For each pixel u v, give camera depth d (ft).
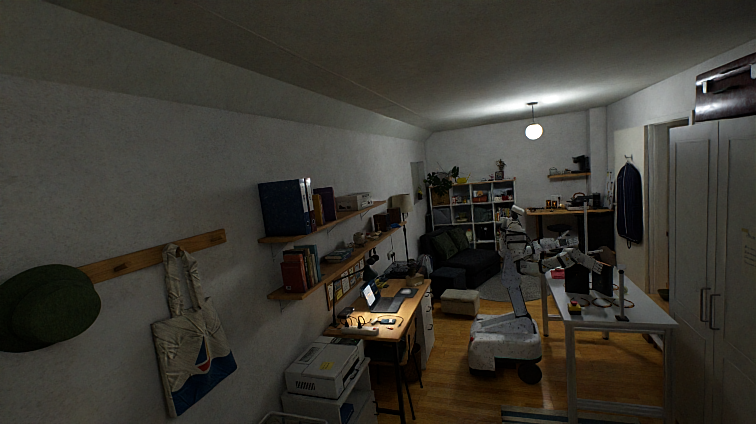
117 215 4.127
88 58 3.670
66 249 3.627
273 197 6.429
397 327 8.158
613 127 16.324
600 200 17.542
